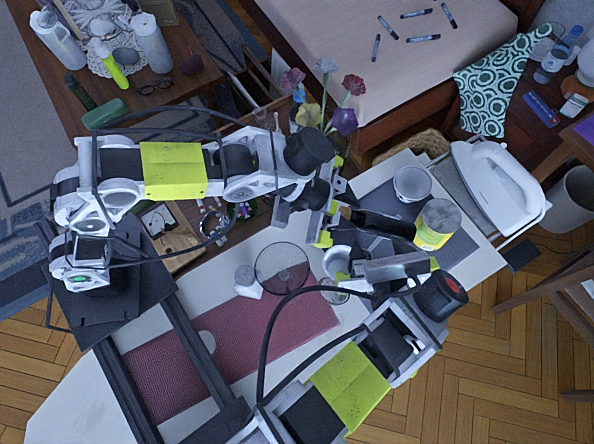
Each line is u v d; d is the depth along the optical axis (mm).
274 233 865
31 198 1856
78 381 754
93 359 769
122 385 722
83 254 603
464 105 1595
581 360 1550
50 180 1892
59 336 1616
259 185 534
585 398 1378
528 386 1516
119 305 763
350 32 1552
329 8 1605
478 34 1539
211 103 1753
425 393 1513
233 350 771
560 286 1196
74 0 1684
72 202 485
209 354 758
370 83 1451
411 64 1484
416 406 1495
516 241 1744
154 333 786
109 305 764
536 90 1441
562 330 1595
